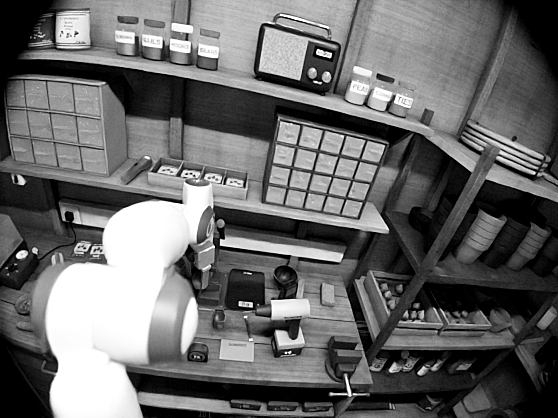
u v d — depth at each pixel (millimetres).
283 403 1179
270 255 1410
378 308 1239
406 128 853
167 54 906
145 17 838
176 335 306
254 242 1303
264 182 1032
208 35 745
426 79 1001
